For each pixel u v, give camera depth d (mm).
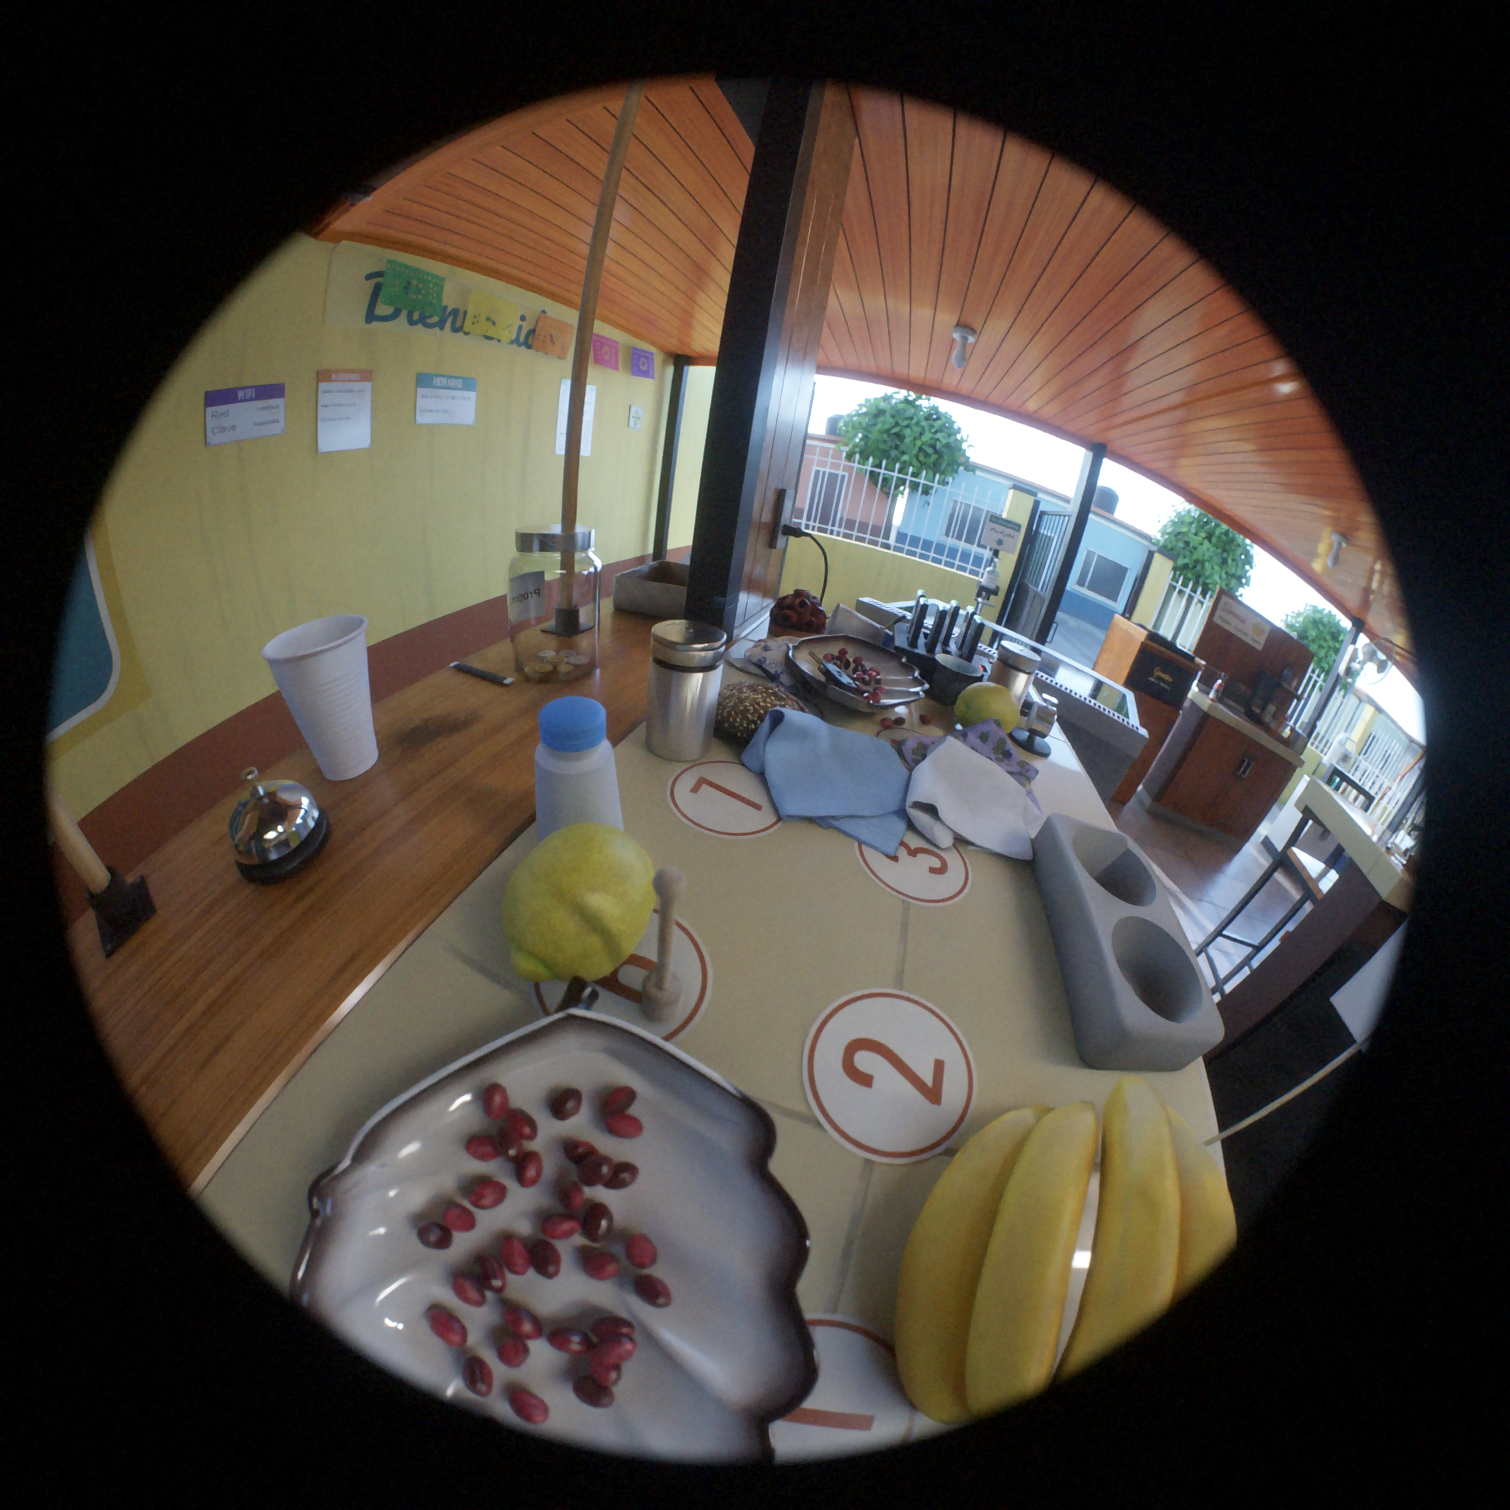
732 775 403
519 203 579
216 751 857
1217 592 1865
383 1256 80
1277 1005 526
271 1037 143
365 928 216
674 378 2376
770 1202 124
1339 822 481
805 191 298
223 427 532
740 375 438
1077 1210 90
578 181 526
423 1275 81
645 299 1387
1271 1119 386
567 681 509
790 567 4420
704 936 265
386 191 344
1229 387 586
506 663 530
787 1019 227
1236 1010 653
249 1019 143
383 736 371
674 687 368
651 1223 124
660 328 1782
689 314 1562
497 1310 82
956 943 281
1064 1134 124
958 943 281
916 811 370
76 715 378
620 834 236
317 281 505
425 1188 111
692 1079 170
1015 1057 210
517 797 338
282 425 700
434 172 344
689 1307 96
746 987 241
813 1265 122
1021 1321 62
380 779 323
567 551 429
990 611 3936
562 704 247
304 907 212
